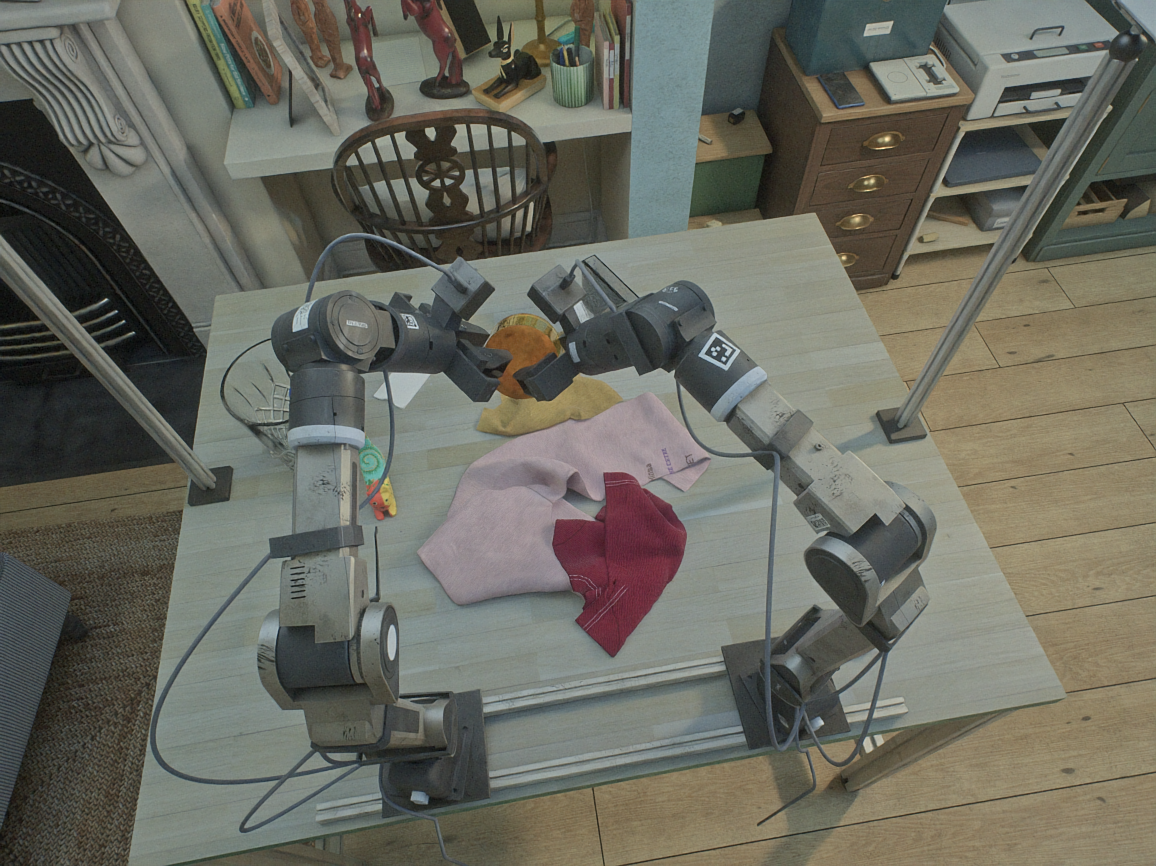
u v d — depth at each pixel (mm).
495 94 1767
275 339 604
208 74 1726
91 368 899
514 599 1047
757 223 1462
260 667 545
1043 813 1632
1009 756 1697
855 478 590
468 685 983
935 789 1664
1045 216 2443
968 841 1607
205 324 2240
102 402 2340
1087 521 2013
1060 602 1892
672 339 622
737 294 1358
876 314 2450
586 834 1636
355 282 1408
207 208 1941
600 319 703
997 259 878
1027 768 1682
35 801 1708
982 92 1988
